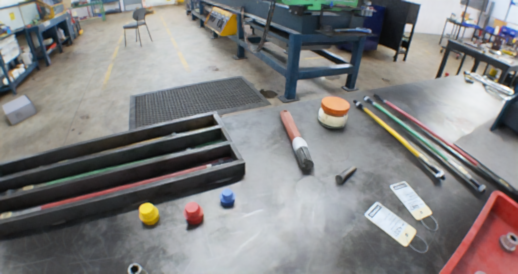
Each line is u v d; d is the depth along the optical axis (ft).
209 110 8.071
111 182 1.518
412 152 1.911
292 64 7.997
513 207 1.206
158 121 7.453
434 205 1.462
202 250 1.210
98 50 14.881
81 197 1.360
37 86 10.071
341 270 1.131
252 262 1.170
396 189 1.586
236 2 11.808
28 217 1.109
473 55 7.790
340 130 2.179
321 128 2.193
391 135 2.146
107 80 10.312
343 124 2.176
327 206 1.481
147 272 1.075
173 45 14.946
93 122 7.380
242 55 12.563
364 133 2.154
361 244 1.253
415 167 1.785
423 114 2.526
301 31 7.432
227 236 1.291
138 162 1.669
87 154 1.775
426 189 1.587
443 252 1.166
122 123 7.371
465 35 32.450
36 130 6.889
